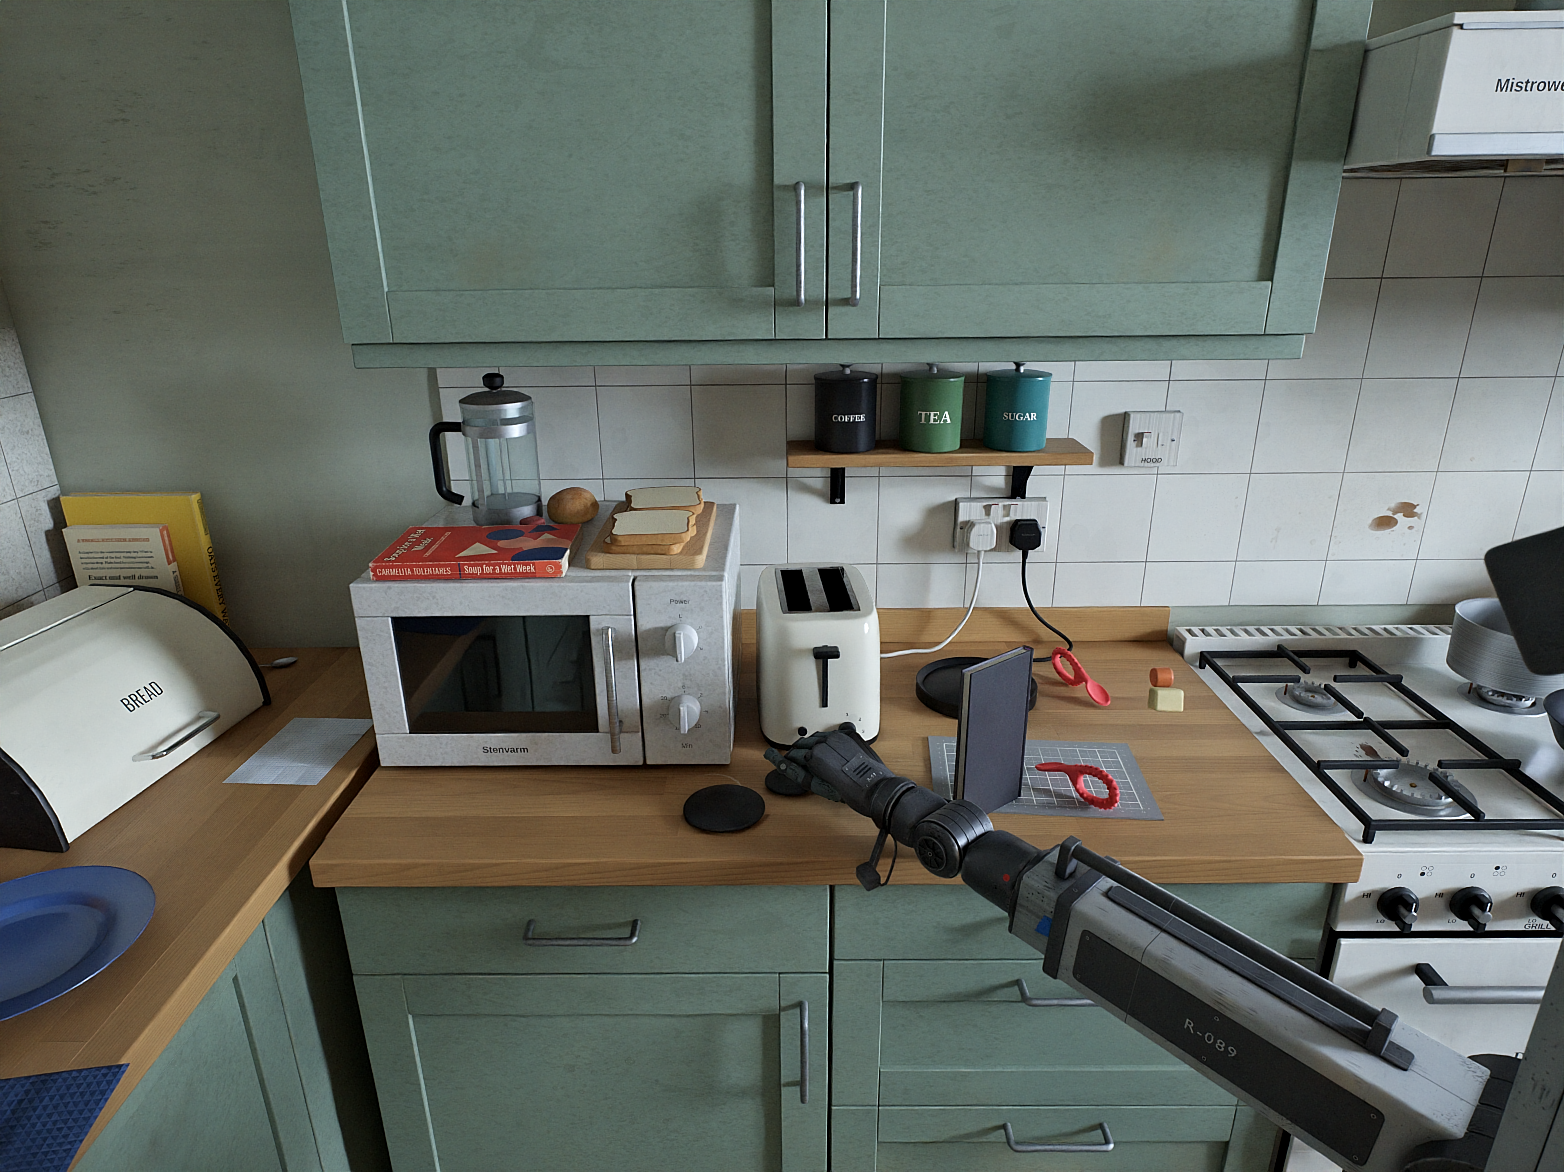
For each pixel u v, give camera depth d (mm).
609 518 1358
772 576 1413
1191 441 1539
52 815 1099
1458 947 1148
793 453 1447
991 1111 1271
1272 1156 1325
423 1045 1249
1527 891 1134
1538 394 1509
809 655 1254
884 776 1106
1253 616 1650
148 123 1396
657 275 1164
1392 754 1322
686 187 1130
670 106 1100
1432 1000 1109
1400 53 1016
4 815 1105
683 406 1526
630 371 1507
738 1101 1279
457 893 1156
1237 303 1163
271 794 1225
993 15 1067
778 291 1162
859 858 1089
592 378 1511
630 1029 1237
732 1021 1232
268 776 1265
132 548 1540
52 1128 766
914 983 1198
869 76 1081
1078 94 1093
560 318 1175
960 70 1086
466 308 1172
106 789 1174
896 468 1558
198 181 1423
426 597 1175
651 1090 1273
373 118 1107
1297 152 1105
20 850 1119
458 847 1115
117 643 1286
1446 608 1642
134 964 941
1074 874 942
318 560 1627
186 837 1139
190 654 1351
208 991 1018
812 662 1257
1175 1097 1260
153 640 1324
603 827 1149
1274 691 1505
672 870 1094
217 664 1380
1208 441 1539
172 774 1273
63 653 1230
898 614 1634
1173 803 1184
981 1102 1265
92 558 1545
